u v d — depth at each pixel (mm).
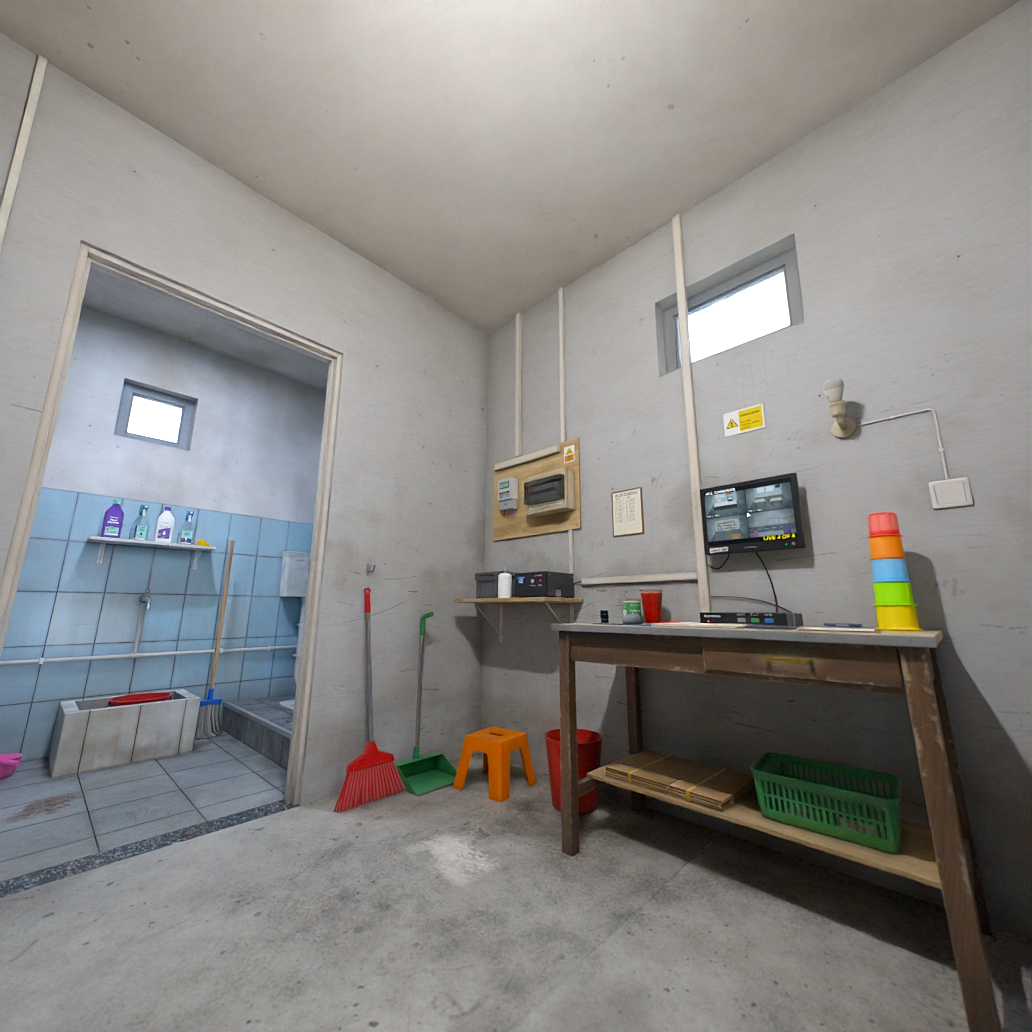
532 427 2698
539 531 2512
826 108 1755
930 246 1521
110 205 1704
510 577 2306
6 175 1520
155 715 2515
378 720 2176
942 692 1290
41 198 1572
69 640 2647
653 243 2293
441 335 2814
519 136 1850
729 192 2048
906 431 1486
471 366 2970
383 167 1982
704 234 2102
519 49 1573
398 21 1504
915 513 1439
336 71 1641
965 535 1356
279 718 2670
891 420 1517
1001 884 1217
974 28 1533
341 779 2016
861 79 1665
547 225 2265
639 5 1463
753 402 1832
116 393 2951
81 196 1648
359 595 2191
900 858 1119
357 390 2336
